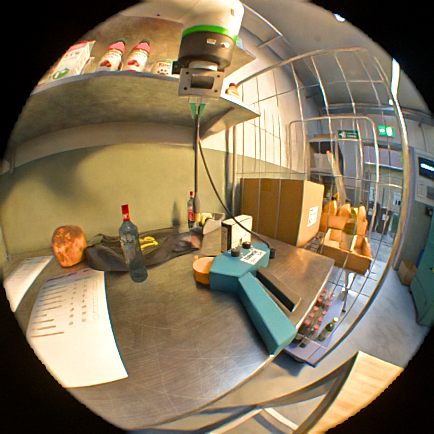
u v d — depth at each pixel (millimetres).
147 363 85
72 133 233
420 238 608
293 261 329
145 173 495
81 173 314
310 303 184
